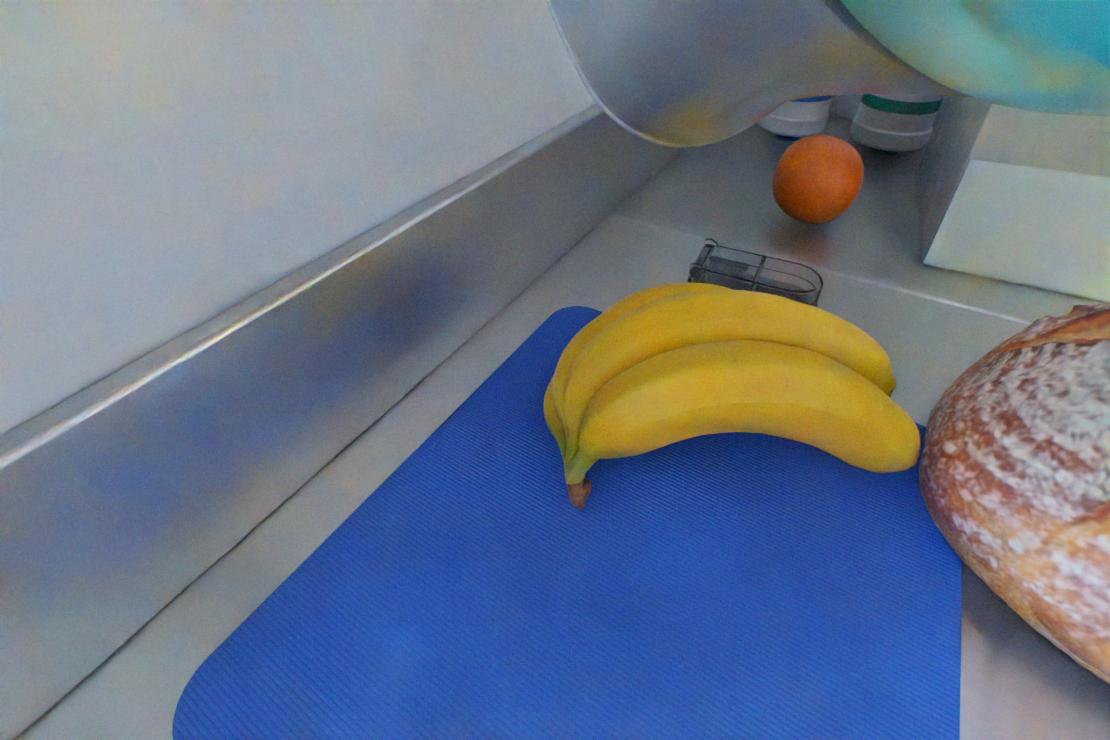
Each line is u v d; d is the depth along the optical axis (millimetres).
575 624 225
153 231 201
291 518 272
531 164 379
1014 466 207
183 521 231
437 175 323
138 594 224
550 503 271
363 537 259
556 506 269
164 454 215
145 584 225
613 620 226
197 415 222
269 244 243
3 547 178
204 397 222
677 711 200
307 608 233
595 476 283
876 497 269
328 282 259
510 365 353
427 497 275
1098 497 185
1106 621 185
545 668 212
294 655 218
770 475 281
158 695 211
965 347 361
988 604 230
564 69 406
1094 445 191
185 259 214
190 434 222
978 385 242
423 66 288
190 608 238
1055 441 201
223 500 245
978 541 219
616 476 283
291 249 253
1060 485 194
